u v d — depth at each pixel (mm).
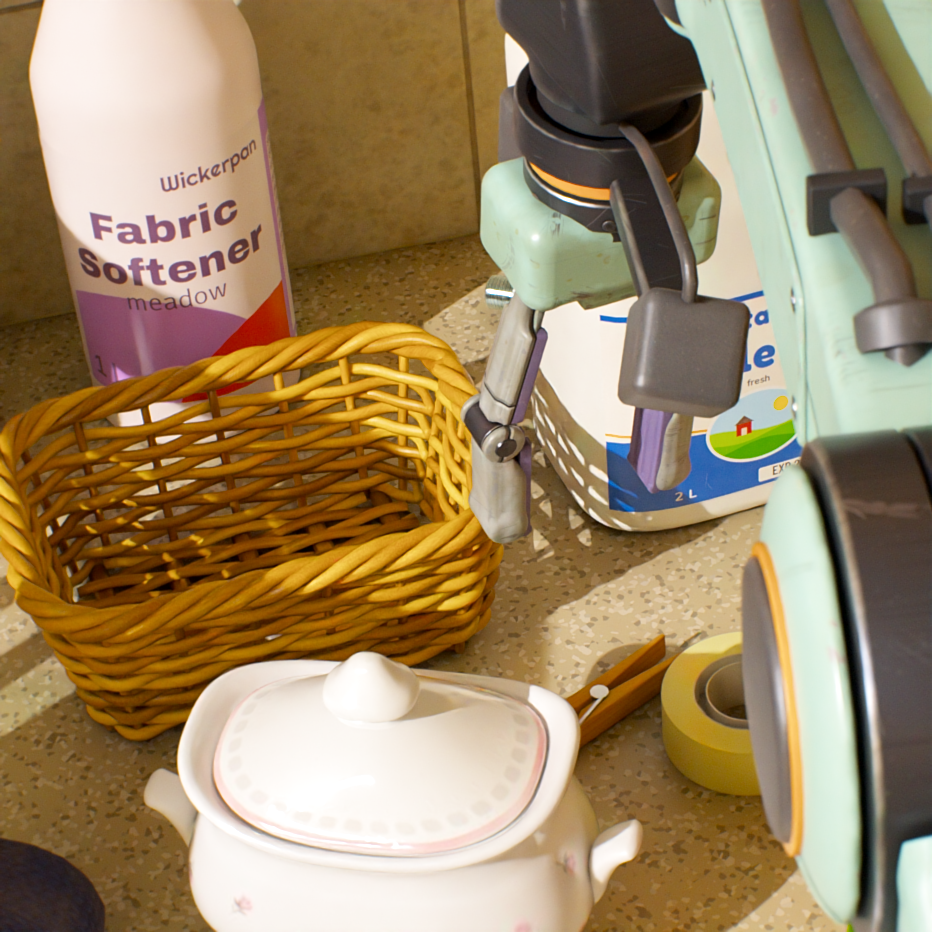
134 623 713
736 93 401
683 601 802
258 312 865
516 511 648
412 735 614
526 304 586
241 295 855
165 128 801
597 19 524
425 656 777
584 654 785
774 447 817
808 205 344
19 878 656
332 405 835
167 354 858
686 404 511
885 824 280
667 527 826
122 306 848
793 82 366
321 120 942
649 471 666
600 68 529
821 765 285
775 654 294
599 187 559
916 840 278
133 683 737
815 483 304
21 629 815
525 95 565
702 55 455
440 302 952
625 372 518
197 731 636
